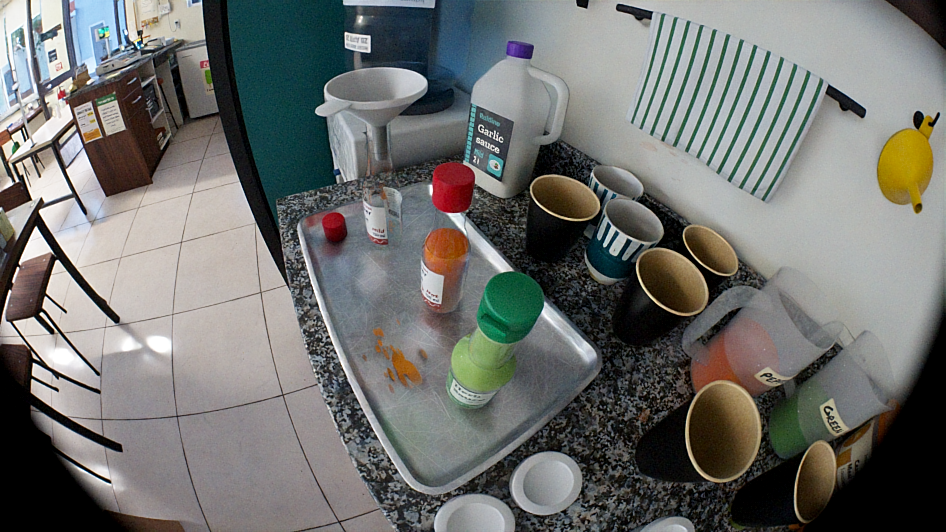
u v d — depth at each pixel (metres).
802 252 0.199
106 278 0.727
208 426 0.485
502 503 0.116
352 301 0.278
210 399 0.580
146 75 1.554
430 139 0.541
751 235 0.269
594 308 0.299
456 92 0.705
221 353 0.760
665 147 0.372
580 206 0.362
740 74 0.225
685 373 0.212
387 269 0.323
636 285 0.233
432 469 0.145
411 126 0.510
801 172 0.201
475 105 0.433
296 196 0.410
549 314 0.282
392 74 0.288
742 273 0.263
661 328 0.211
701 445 0.119
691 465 0.081
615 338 0.262
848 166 0.139
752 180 0.231
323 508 0.394
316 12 0.595
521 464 0.147
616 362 0.237
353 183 0.458
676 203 0.370
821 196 0.176
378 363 0.224
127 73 1.125
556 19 0.481
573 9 0.445
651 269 0.274
